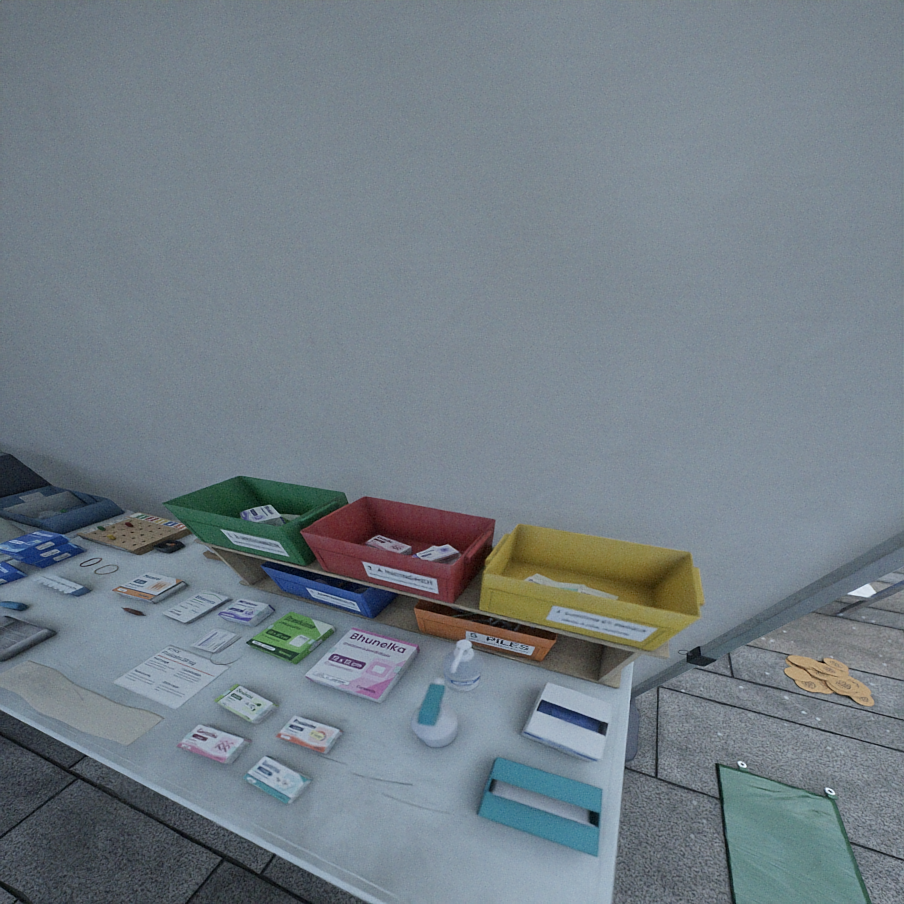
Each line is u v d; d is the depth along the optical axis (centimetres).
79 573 87.9
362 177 36.8
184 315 57.9
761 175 29.8
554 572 62.2
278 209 41.6
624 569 57.0
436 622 64.3
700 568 67.8
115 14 32.8
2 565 86.5
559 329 43.6
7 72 39.1
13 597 80.0
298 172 38.2
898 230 30.0
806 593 59.0
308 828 44.6
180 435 86.9
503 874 41.2
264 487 71.9
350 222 40.3
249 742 53.3
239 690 58.6
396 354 51.3
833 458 44.9
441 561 57.5
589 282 39.4
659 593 55.0
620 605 41.0
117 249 52.2
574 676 64.0
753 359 40.3
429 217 37.5
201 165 40.5
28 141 44.1
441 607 77.6
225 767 50.5
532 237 37.2
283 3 29.5
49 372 83.0
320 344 54.3
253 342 57.9
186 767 50.4
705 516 58.6
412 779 49.6
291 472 84.7
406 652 64.7
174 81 35.4
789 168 29.1
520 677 64.2
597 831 41.2
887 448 41.9
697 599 41.0
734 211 32.1
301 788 47.2
